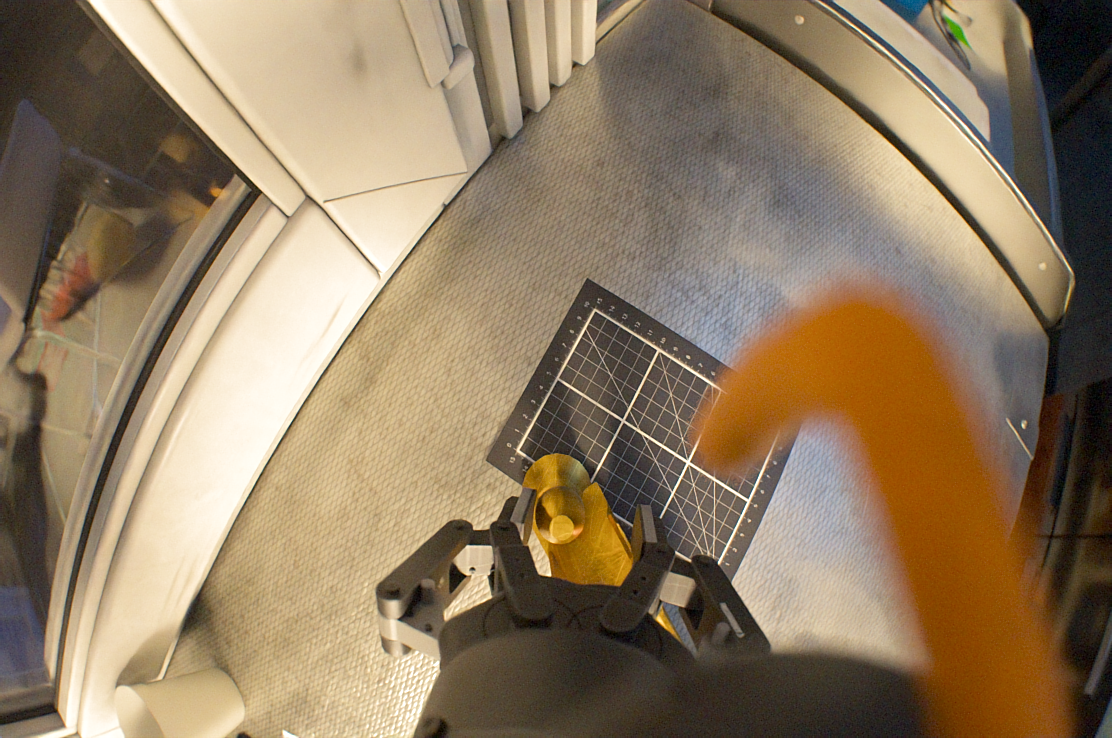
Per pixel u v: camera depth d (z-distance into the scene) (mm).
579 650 87
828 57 318
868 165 319
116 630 155
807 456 273
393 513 280
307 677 255
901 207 309
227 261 165
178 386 163
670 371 287
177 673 253
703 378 284
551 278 307
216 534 230
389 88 176
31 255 395
